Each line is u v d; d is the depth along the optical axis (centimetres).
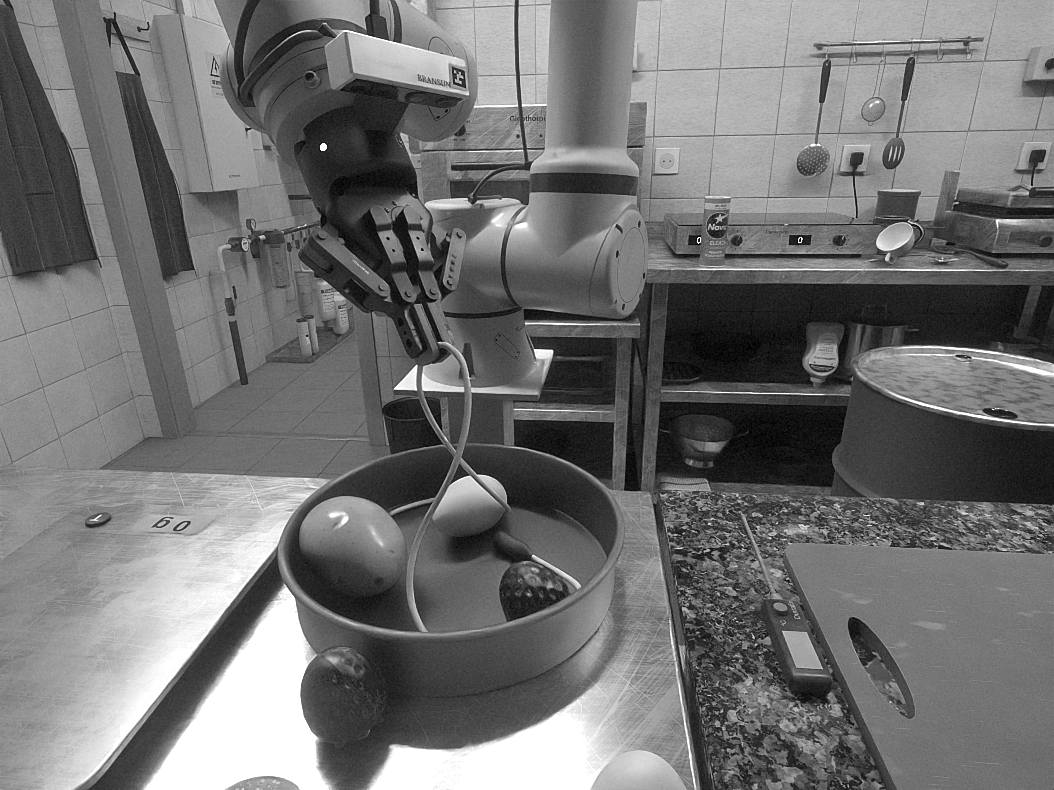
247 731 34.0
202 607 40.2
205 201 316.8
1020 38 190.7
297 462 254.7
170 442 274.7
